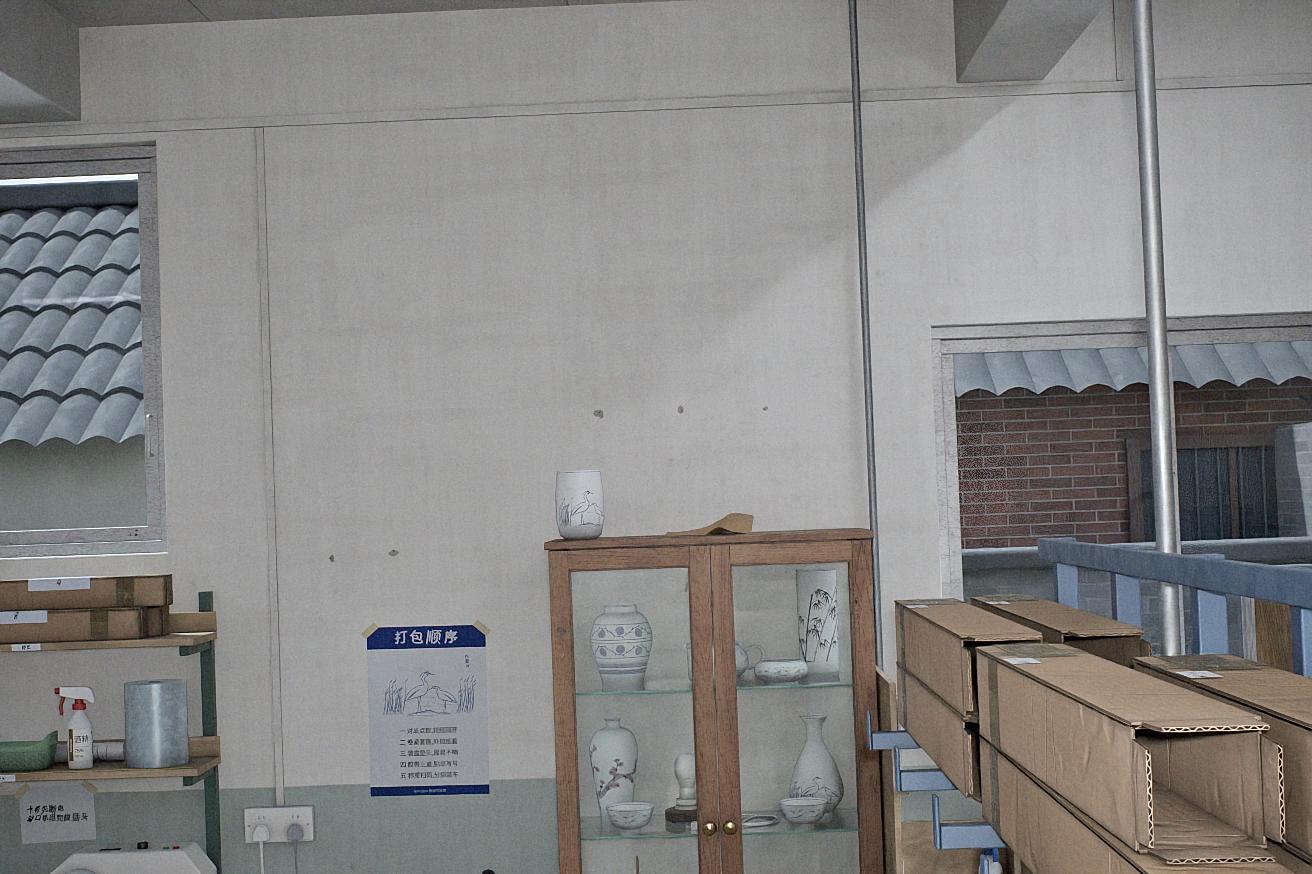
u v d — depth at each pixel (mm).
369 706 4873
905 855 4800
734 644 4488
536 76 4912
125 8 4777
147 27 4942
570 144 4904
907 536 4852
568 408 4884
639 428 4878
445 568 4880
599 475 4623
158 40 4941
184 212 4925
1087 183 4867
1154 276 1889
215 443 4905
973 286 4866
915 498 4854
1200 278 4852
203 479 4903
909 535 4852
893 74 4888
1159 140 4865
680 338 4882
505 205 4904
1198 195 4858
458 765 4863
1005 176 4873
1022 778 1443
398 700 4872
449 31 4921
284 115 4912
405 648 4875
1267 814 1077
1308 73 4846
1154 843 1101
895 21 4892
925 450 4857
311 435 4899
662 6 4909
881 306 4871
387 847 4863
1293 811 1086
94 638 4643
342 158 4919
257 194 4912
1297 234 4849
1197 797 1221
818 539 4481
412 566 4882
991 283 4865
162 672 4891
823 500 4860
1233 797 1142
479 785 4860
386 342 4901
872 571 4800
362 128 4920
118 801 4884
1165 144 4864
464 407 4891
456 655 4871
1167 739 1290
